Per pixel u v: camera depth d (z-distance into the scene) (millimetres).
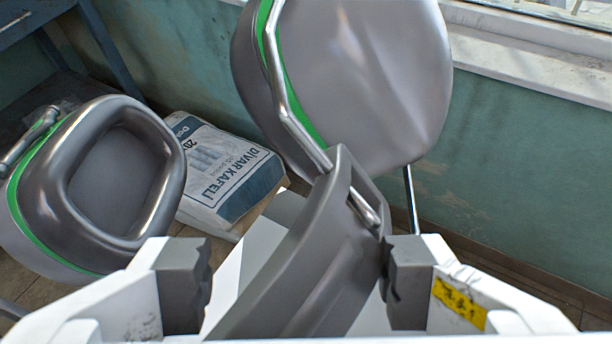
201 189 1335
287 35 125
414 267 90
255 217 1466
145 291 86
